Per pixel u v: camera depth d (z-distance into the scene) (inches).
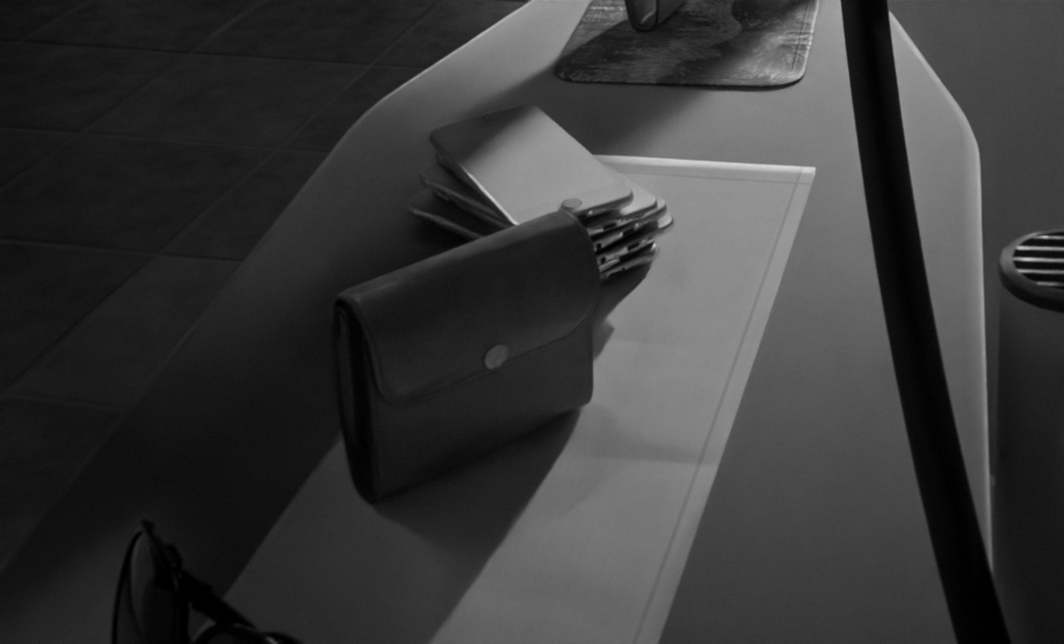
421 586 26.08
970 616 18.96
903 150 20.86
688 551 26.67
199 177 122.94
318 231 37.32
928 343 20.14
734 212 37.43
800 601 25.64
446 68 46.04
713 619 25.32
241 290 34.96
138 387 97.15
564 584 25.99
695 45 46.95
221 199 119.68
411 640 24.95
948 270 34.96
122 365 99.39
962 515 19.41
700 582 26.10
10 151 128.06
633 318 33.33
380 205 38.43
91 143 129.00
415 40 147.56
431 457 28.13
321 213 38.13
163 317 104.42
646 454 29.08
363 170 40.17
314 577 26.35
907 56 45.97
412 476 28.02
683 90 44.18
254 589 26.15
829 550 26.73
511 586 26.00
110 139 129.61
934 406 19.86
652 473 28.57
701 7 49.78
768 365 31.78
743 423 30.04
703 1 50.25
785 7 49.59
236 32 150.54
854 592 25.79
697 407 30.37
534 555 26.67
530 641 24.84
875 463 28.83
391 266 35.75
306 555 26.86
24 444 92.15
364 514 27.79
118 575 26.62
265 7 156.44
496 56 46.76
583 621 25.20
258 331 33.42
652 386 31.04
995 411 71.77
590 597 25.69
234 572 26.61
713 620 25.29
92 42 149.15
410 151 41.10
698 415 30.13
